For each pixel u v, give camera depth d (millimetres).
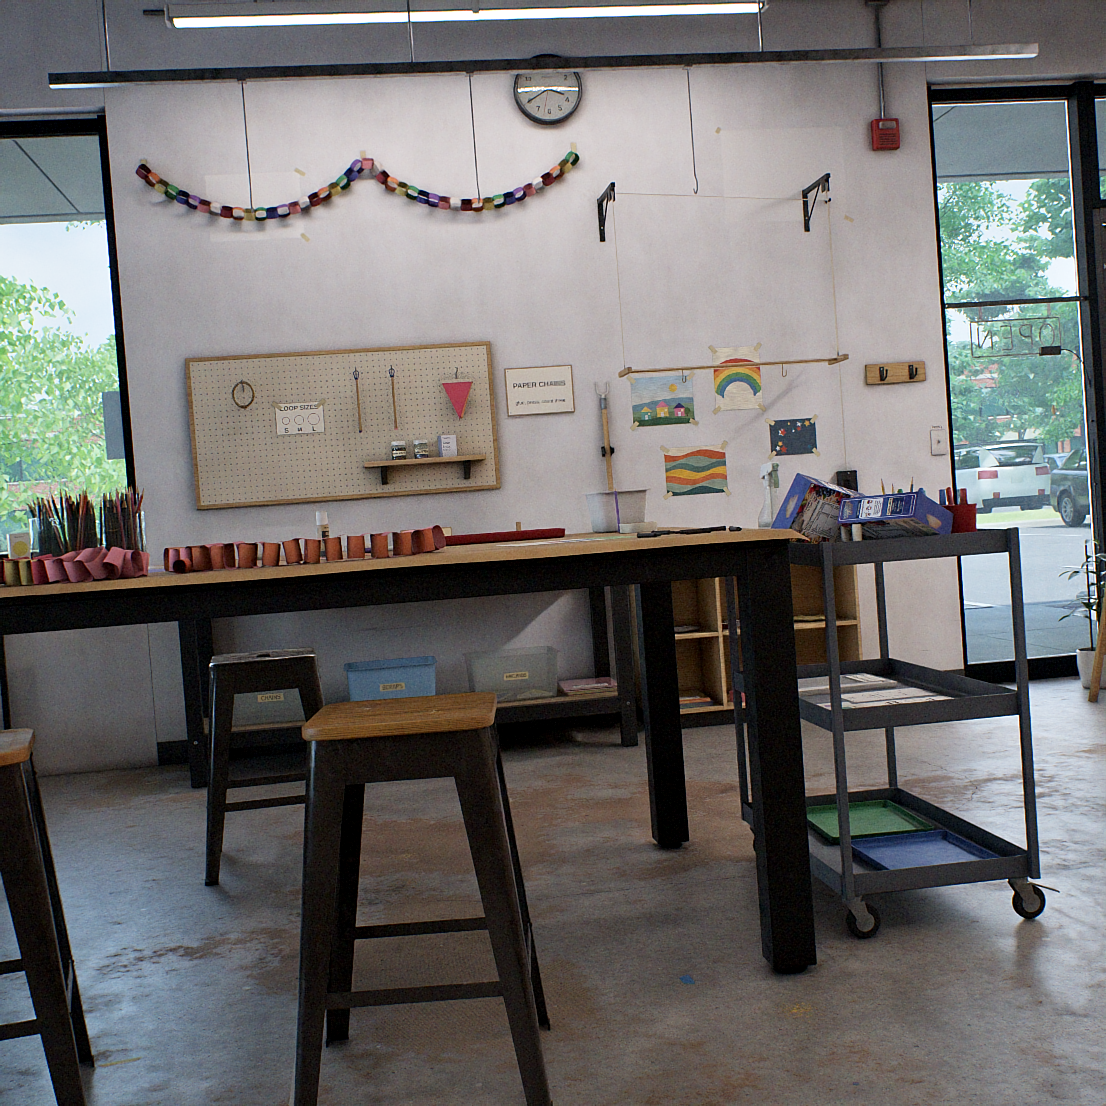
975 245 29945
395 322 6198
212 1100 2458
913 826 3606
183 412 6085
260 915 3614
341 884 2665
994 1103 2223
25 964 2285
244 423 6097
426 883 3811
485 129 6234
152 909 3749
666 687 3979
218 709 3999
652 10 5768
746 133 6391
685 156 6356
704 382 6389
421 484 6204
